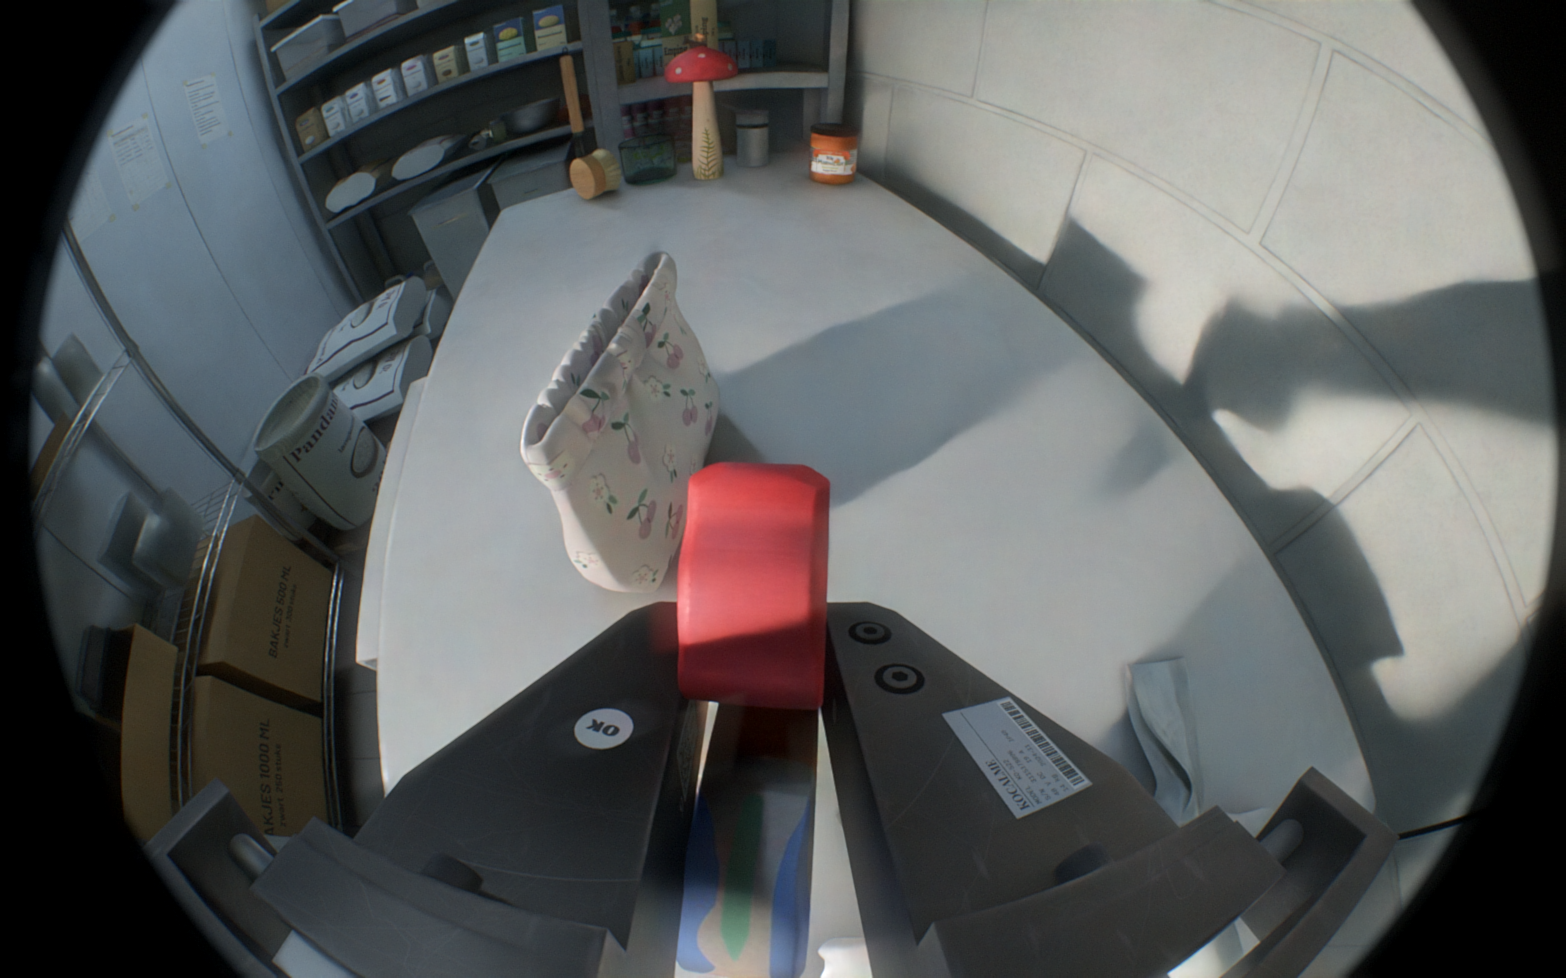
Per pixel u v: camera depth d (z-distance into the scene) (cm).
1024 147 40.6
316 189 109.2
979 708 5.5
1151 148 26.4
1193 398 31.8
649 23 94.7
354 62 83.5
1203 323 28.5
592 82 131.2
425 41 103.0
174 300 38.9
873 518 21.9
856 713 5.6
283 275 95.8
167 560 26.3
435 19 87.4
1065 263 42.4
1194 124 21.1
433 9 74.8
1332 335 16.4
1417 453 10.1
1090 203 35.9
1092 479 23.5
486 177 139.3
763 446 24.6
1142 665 16.0
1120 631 17.5
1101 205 34.7
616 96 54.5
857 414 26.3
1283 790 9.6
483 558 19.5
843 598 19.2
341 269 130.0
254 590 49.6
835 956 8.5
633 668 6.5
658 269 17.4
